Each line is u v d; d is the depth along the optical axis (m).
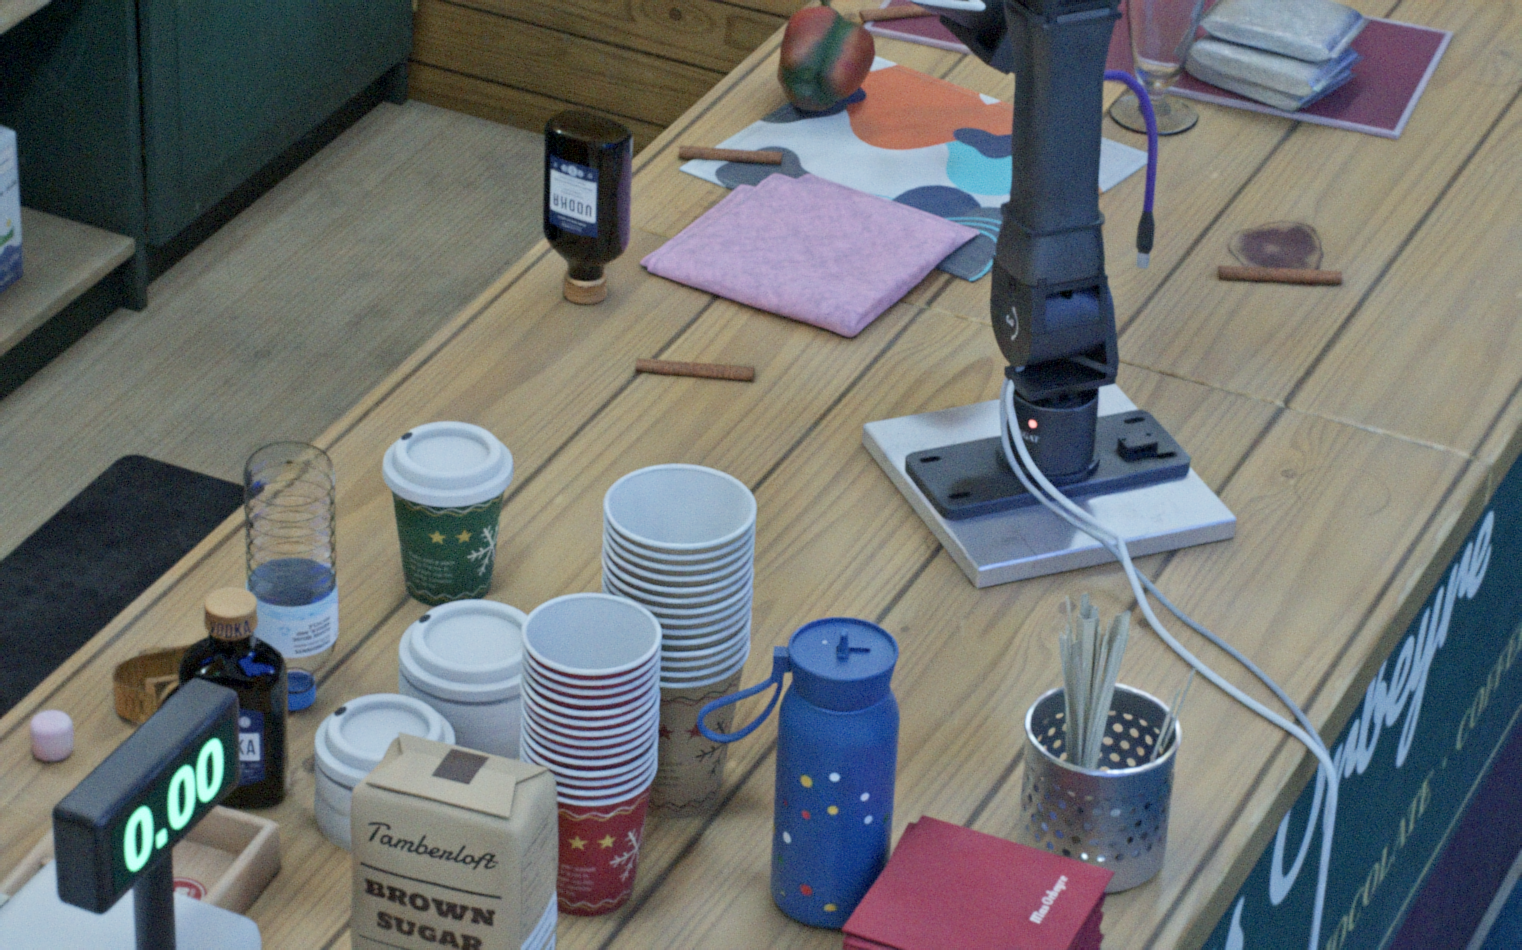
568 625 2.433
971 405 2.944
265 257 5.038
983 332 3.065
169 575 2.755
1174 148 3.322
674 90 5.209
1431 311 3.117
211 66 4.872
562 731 2.387
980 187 3.249
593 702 2.374
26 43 4.799
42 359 4.794
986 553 2.784
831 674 2.380
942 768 2.607
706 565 2.442
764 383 2.992
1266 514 2.870
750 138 3.303
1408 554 2.835
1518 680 3.807
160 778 2.062
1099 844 2.485
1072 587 2.785
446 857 2.284
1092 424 2.838
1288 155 3.319
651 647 2.414
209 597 2.486
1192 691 2.688
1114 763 2.560
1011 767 2.611
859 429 2.944
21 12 4.518
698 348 3.029
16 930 2.159
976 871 2.409
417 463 2.699
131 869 2.058
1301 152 3.325
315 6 5.061
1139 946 2.465
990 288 3.120
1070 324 2.803
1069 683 2.479
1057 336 2.802
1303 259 3.176
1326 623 2.760
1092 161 2.761
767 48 3.443
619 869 2.454
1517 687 3.811
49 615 4.375
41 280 4.774
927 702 2.666
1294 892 3.181
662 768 2.526
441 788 2.286
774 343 3.040
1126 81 3.038
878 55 3.441
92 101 4.795
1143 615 2.760
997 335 2.844
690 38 5.162
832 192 3.223
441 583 2.722
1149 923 2.484
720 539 2.438
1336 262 3.175
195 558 2.773
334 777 2.492
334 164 5.244
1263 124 3.363
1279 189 3.270
